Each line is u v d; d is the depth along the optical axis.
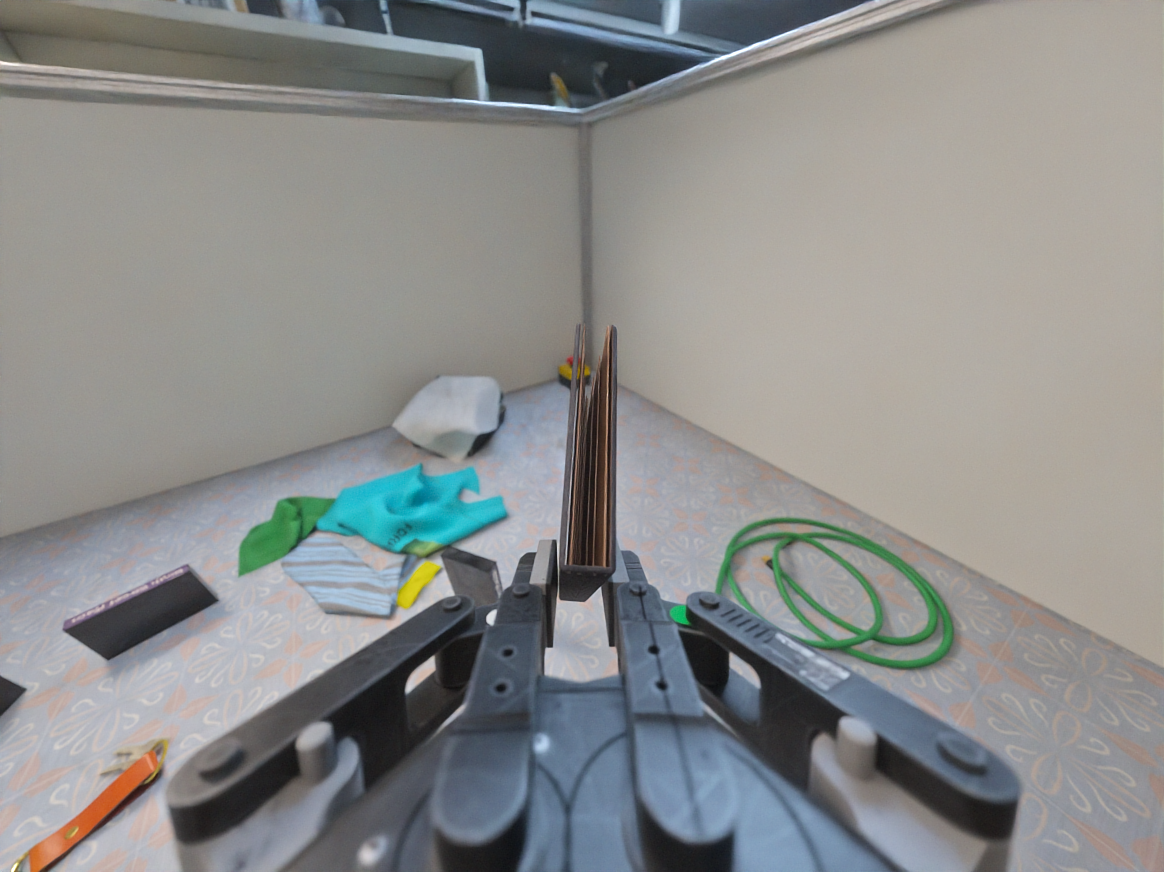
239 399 0.725
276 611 0.494
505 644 0.076
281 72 0.790
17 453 0.603
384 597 0.493
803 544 0.549
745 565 0.523
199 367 0.673
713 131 0.602
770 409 0.678
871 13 0.405
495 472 0.730
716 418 0.793
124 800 0.338
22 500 0.630
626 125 0.742
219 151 0.573
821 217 0.516
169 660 0.445
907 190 0.436
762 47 0.494
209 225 0.601
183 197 0.574
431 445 0.755
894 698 0.067
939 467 0.496
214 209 0.596
